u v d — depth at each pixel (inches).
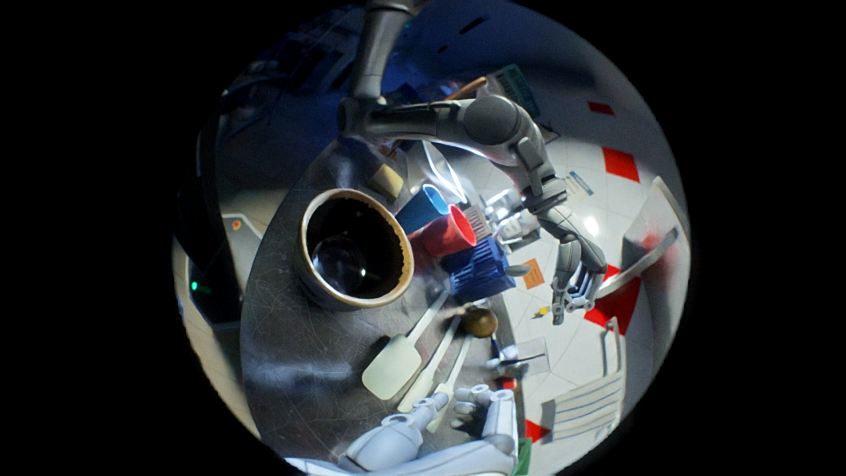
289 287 4.66
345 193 5.24
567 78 17.46
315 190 7.52
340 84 79.58
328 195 4.50
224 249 9.98
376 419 3.96
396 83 142.19
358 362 5.42
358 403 4.06
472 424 2.84
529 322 16.67
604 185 13.05
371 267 7.62
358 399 4.21
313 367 3.78
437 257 15.28
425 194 9.98
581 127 16.24
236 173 16.65
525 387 12.59
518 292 19.31
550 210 5.49
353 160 11.54
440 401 3.55
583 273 5.93
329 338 5.07
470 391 3.62
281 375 2.50
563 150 19.33
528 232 19.18
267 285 3.83
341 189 5.01
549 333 14.24
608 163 12.23
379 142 9.67
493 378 12.75
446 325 11.55
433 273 13.52
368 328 6.82
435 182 15.56
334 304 4.16
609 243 11.71
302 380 3.07
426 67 123.75
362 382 4.92
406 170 19.28
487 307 19.63
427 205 10.21
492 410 2.18
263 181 25.77
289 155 35.36
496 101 3.11
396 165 17.67
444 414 6.46
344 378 4.46
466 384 9.53
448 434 5.35
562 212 5.11
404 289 5.32
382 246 7.38
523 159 3.62
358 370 5.17
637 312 5.71
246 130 16.63
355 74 5.82
